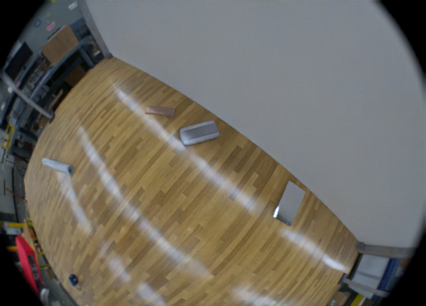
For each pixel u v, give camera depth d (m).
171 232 0.285
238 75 0.213
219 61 0.211
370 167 0.117
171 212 0.301
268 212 0.309
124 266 0.235
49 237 0.190
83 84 0.452
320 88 0.125
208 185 0.327
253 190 0.327
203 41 0.187
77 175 0.307
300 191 0.317
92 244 0.240
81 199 0.283
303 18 0.068
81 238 0.238
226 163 0.347
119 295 0.186
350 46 0.053
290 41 0.105
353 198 0.191
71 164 0.316
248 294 0.226
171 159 0.344
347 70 0.077
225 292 0.230
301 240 0.281
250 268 0.258
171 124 0.377
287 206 0.303
